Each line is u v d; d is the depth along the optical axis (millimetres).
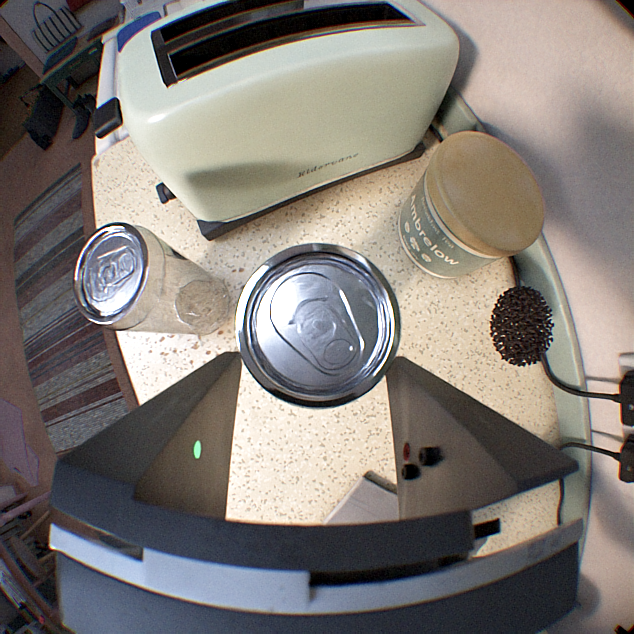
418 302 324
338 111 191
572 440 282
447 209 205
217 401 96
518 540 302
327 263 122
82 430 1188
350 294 118
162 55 141
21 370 1211
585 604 170
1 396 1201
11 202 1282
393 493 307
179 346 323
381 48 141
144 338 324
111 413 1193
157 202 334
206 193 233
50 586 1085
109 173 338
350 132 223
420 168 334
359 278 121
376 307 118
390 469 313
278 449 316
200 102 141
